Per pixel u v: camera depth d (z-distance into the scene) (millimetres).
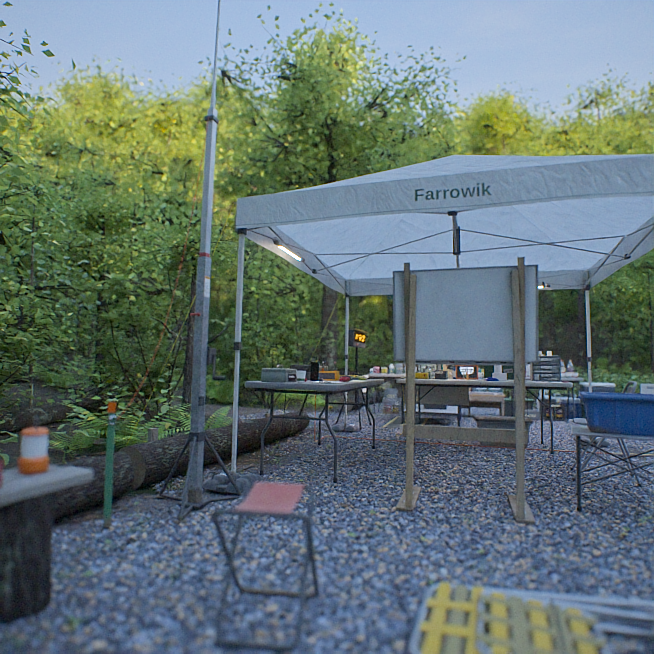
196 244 5637
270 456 4122
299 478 3332
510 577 1780
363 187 2893
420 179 2778
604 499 2836
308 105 10883
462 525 2369
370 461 4022
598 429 2630
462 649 1225
